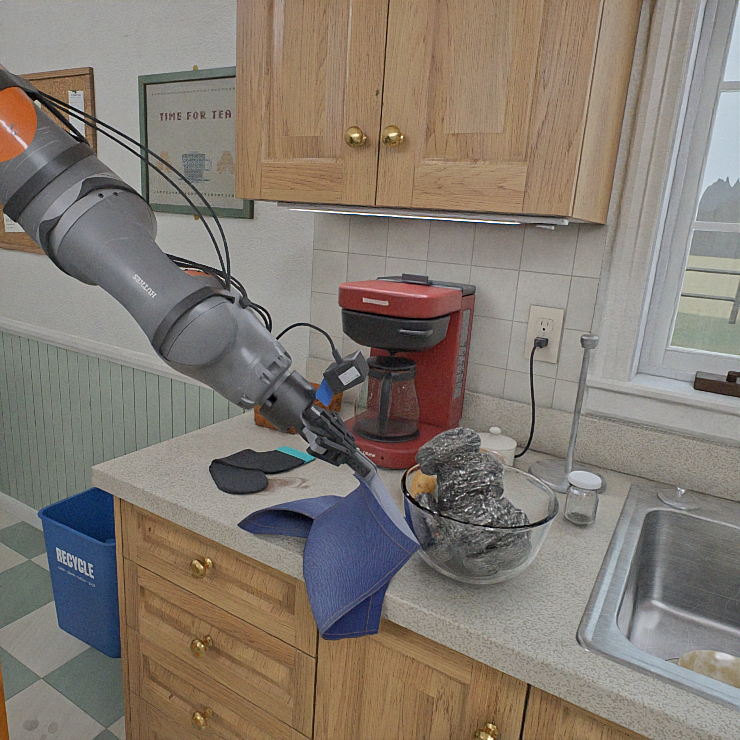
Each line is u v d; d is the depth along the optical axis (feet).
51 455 7.583
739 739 1.799
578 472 3.116
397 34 3.015
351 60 3.177
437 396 3.967
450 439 2.549
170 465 3.441
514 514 2.357
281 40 3.396
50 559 5.935
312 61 3.308
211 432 4.002
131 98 5.615
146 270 2.171
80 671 5.648
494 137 2.864
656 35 3.274
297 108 3.418
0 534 7.847
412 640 2.531
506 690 2.328
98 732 5.009
